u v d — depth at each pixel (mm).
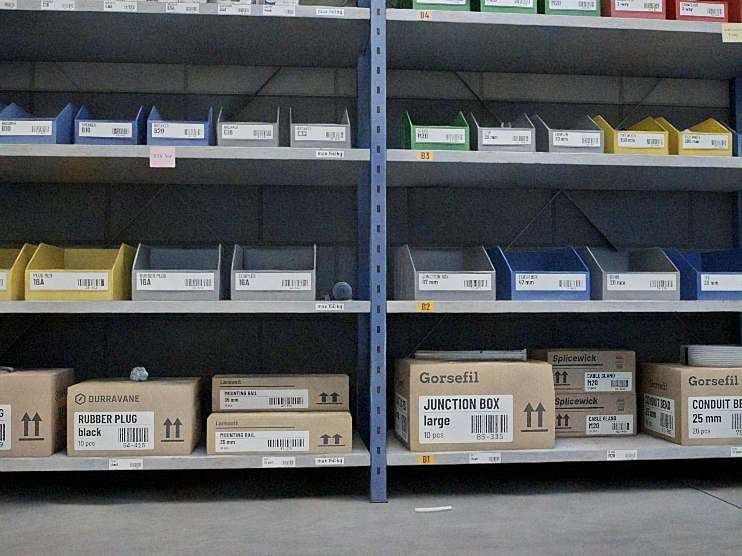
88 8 2069
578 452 2154
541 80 2644
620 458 2164
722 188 2610
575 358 2382
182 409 2081
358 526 1869
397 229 2584
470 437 2147
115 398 2065
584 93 2657
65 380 2191
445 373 2146
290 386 2237
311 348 2545
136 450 2066
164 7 2088
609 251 2647
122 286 2192
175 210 2519
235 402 2222
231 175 2358
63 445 2170
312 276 2118
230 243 2533
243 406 2223
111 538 1763
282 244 2548
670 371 2273
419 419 2134
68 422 2052
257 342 2531
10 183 2474
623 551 1665
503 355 2271
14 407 2042
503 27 2200
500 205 2616
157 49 2381
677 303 2194
